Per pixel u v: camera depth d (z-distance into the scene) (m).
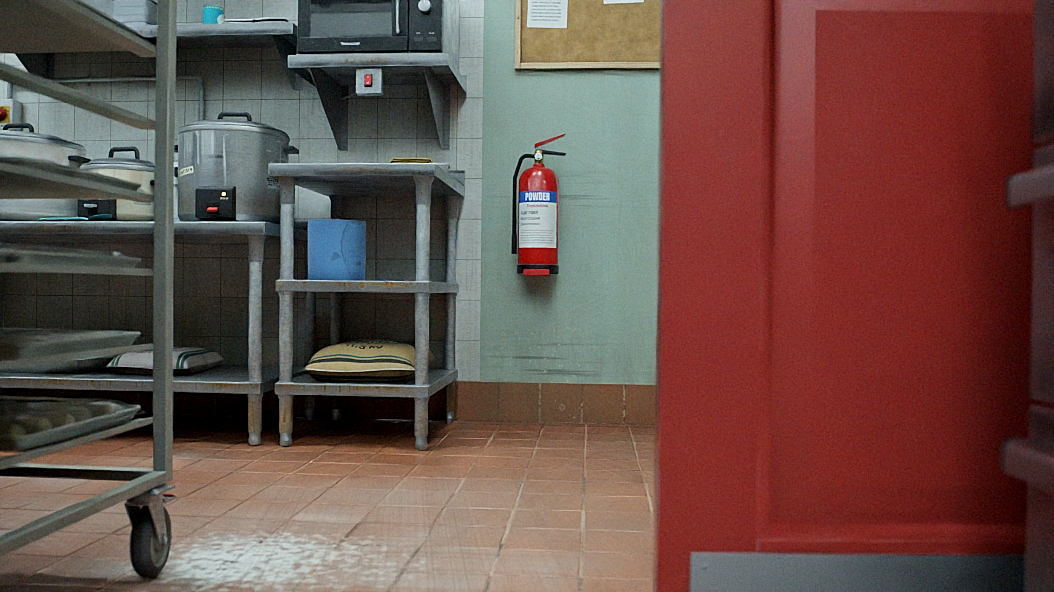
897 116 0.923
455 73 3.057
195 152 2.922
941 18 0.920
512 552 1.685
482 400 3.347
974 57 0.919
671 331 0.929
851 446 0.928
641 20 3.278
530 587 1.487
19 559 1.580
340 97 3.351
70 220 2.828
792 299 0.933
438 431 3.110
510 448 2.796
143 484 1.411
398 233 3.362
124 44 1.429
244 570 1.552
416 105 3.352
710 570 0.929
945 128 0.921
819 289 0.927
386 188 3.052
